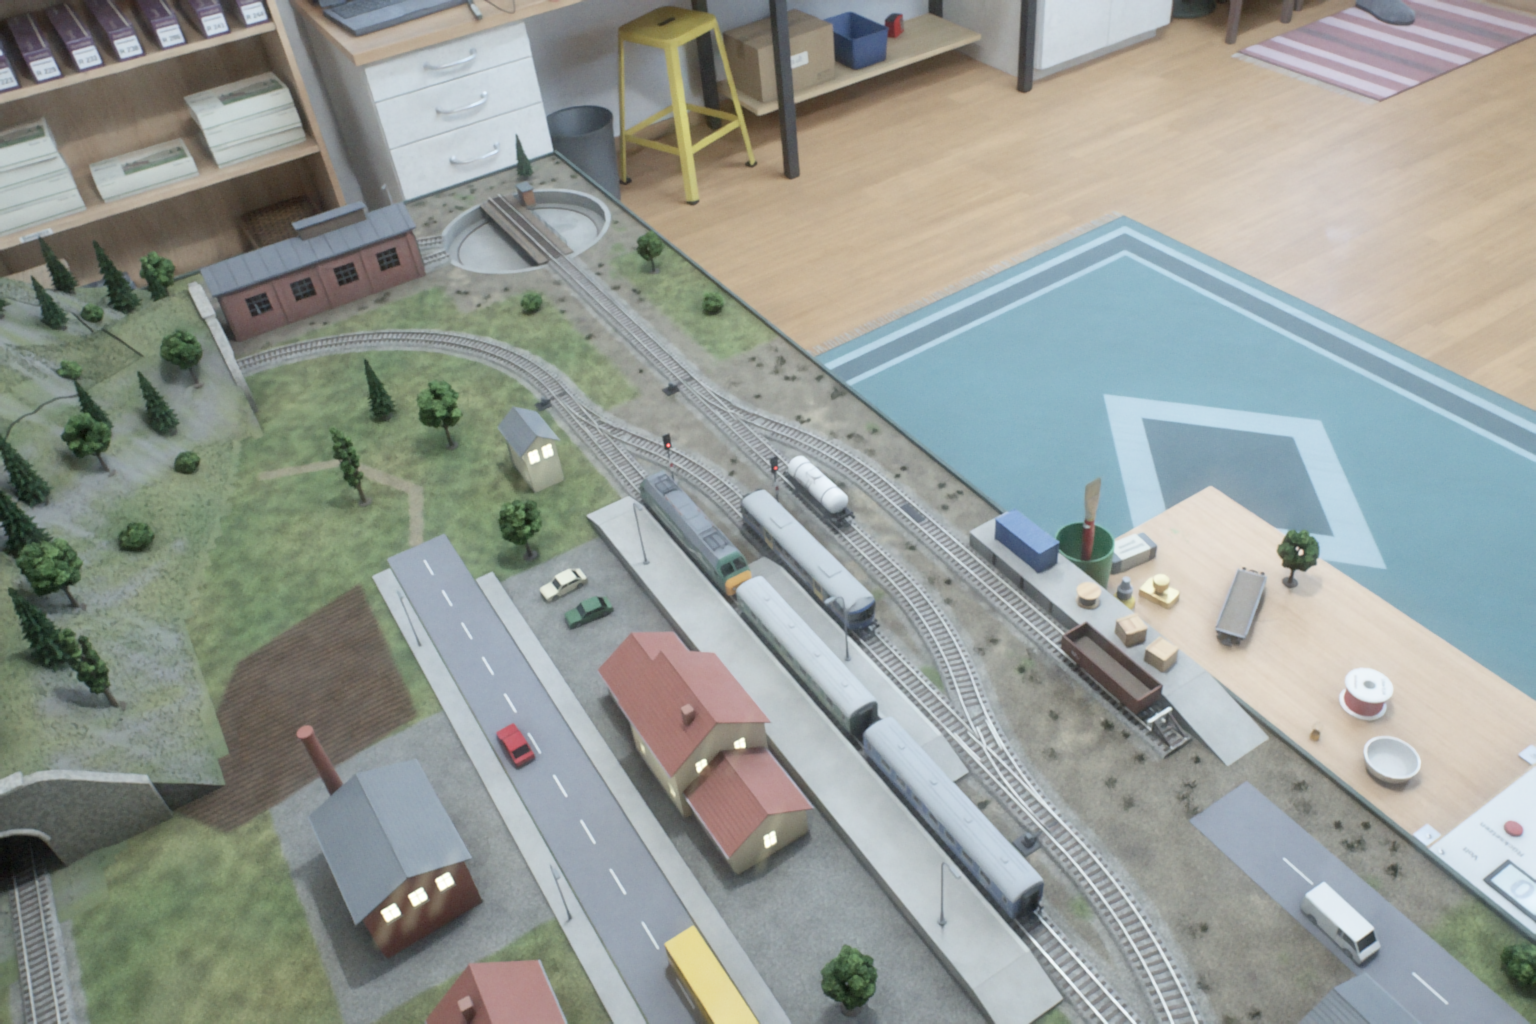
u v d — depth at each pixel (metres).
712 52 4.073
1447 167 3.578
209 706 1.258
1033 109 4.135
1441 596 2.318
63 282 1.819
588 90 4.006
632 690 1.116
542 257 1.915
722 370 1.639
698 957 0.965
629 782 1.135
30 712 1.124
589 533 1.411
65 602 1.287
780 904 1.029
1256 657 1.286
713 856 1.070
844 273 3.428
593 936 1.019
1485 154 3.617
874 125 4.152
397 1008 0.989
